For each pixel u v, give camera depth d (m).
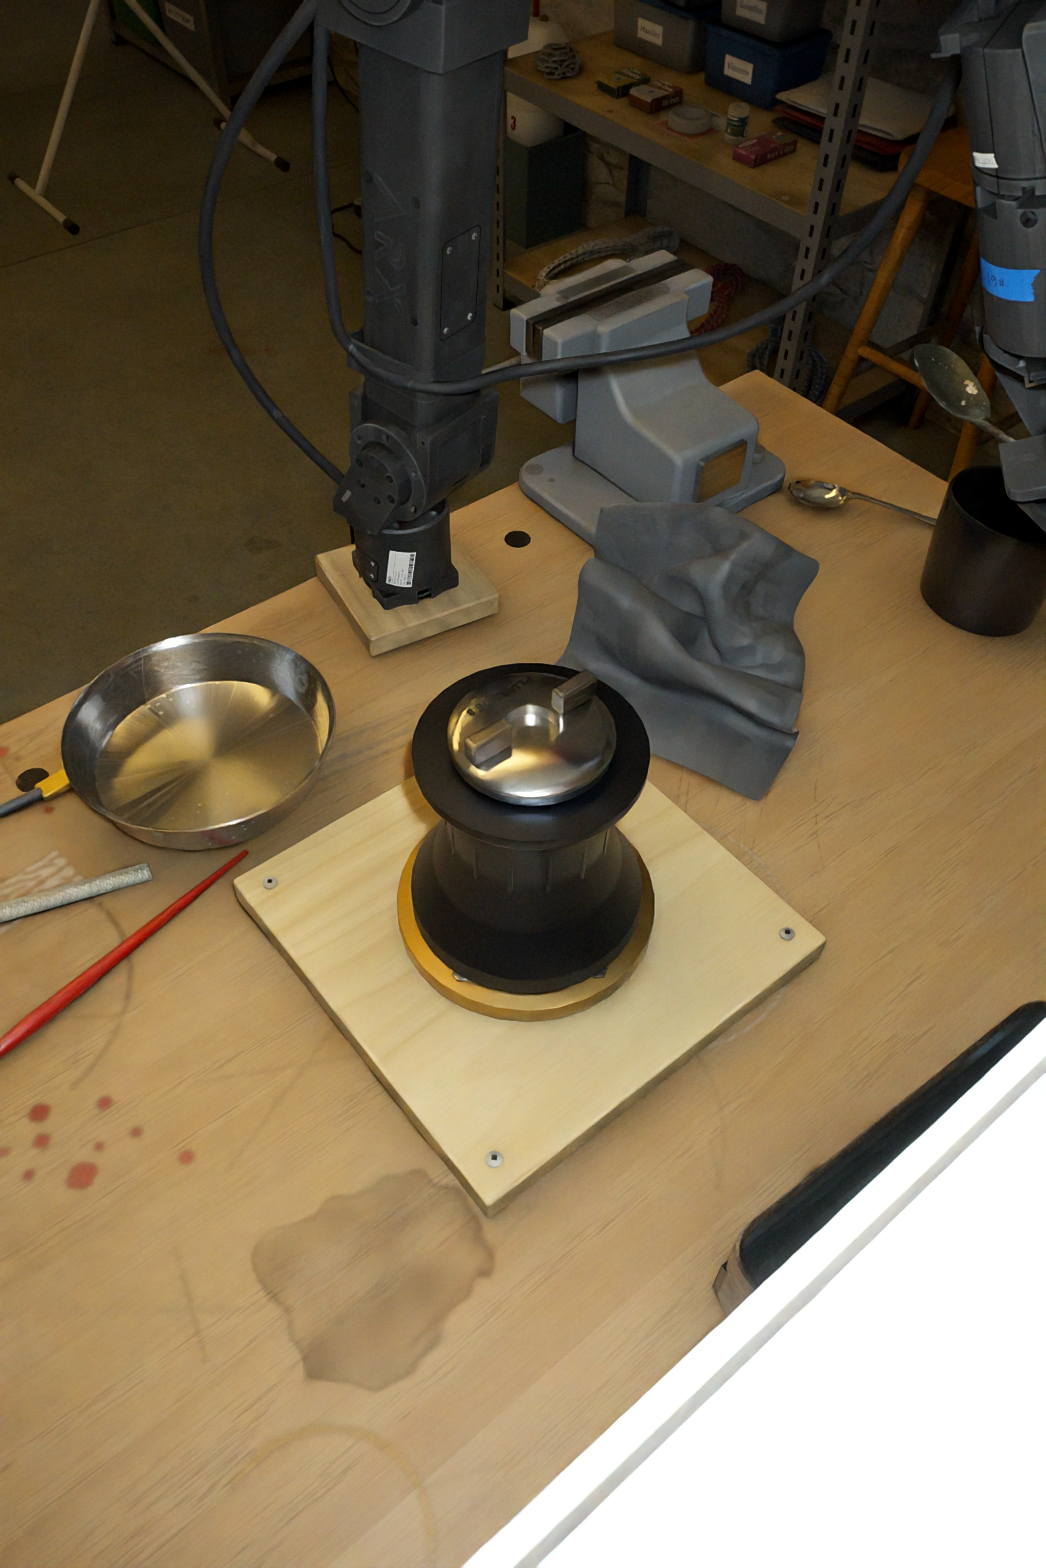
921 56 2.169
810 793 0.685
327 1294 0.502
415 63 0.489
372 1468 0.460
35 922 0.619
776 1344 0.092
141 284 2.850
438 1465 0.462
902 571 0.816
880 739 0.714
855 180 2.085
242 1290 0.502
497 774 0.485
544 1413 0.474
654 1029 0.565
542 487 0.847
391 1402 0.476
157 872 0.641
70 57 3.774
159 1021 0.583
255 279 2.875
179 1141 0.544
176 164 3.282
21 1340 0.488
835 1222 0.084
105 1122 0.549
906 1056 0.578
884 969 0.610
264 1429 0.469
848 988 0.602
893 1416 0.089
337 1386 0.479
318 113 0.533
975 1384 0.090
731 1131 0.552
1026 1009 0.535
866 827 0.670
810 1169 0.541
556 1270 0.510
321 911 0.605
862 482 0.881
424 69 0.488
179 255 2.946
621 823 0.646
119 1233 0.517
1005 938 0.624
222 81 3.450
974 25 0.365
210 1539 0.444
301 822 0.665
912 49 2.176
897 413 2.544
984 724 0.723
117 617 2.090
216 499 2.313
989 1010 0.596
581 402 0.829
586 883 0.539
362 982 0.579
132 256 2.938
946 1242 0.097
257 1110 0.554
